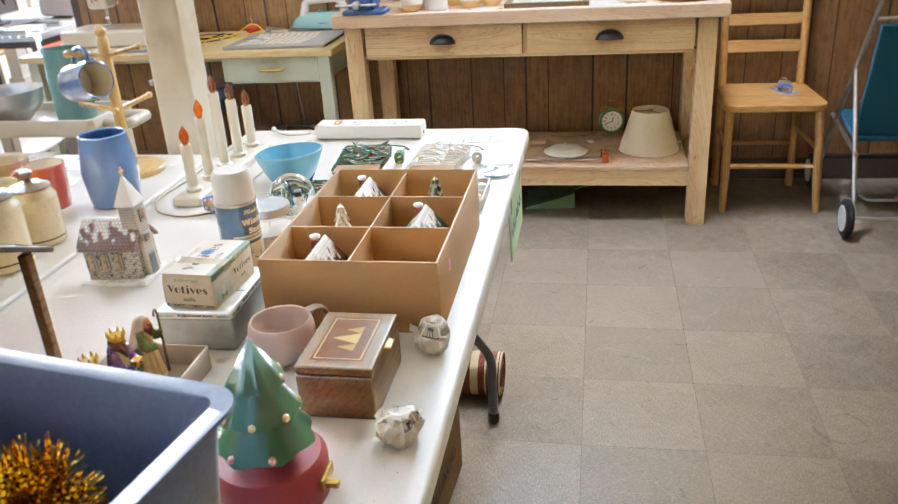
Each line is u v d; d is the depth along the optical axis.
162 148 4.242
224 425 0.797
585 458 2.029
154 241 1.362
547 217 3.499
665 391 2.272
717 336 2.525
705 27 3.021
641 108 3.497
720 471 1.957
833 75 3.557
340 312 1.074
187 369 1.033
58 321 1.224
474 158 1.837
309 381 0.963
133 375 0.616
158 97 2.067
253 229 1.263
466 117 3.906
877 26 3.449
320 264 1.136
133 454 0.628
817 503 1.840
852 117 3.305
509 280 2.964
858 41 3.485
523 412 2.220
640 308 2.716
